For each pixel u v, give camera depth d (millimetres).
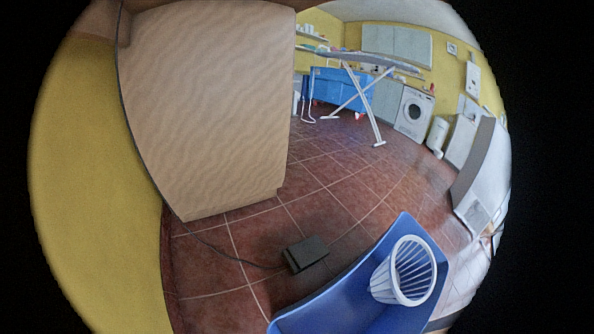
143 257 218
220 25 210
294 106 1673
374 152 1045
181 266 346
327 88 2017
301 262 349
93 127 127
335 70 1747
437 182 683
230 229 499
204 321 207
